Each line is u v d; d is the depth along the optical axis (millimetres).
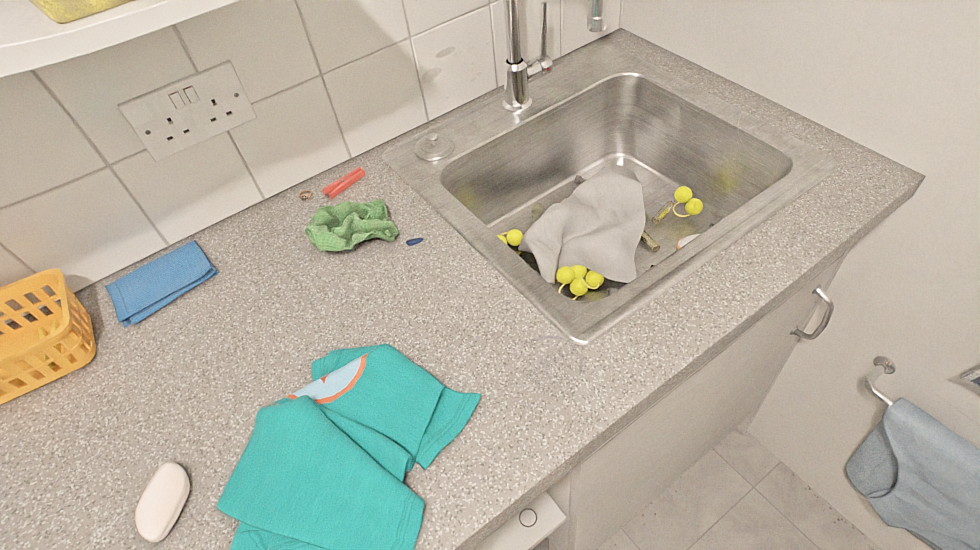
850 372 1133
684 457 1220
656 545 1379
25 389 701
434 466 605
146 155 759
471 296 748
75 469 638
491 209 1054
